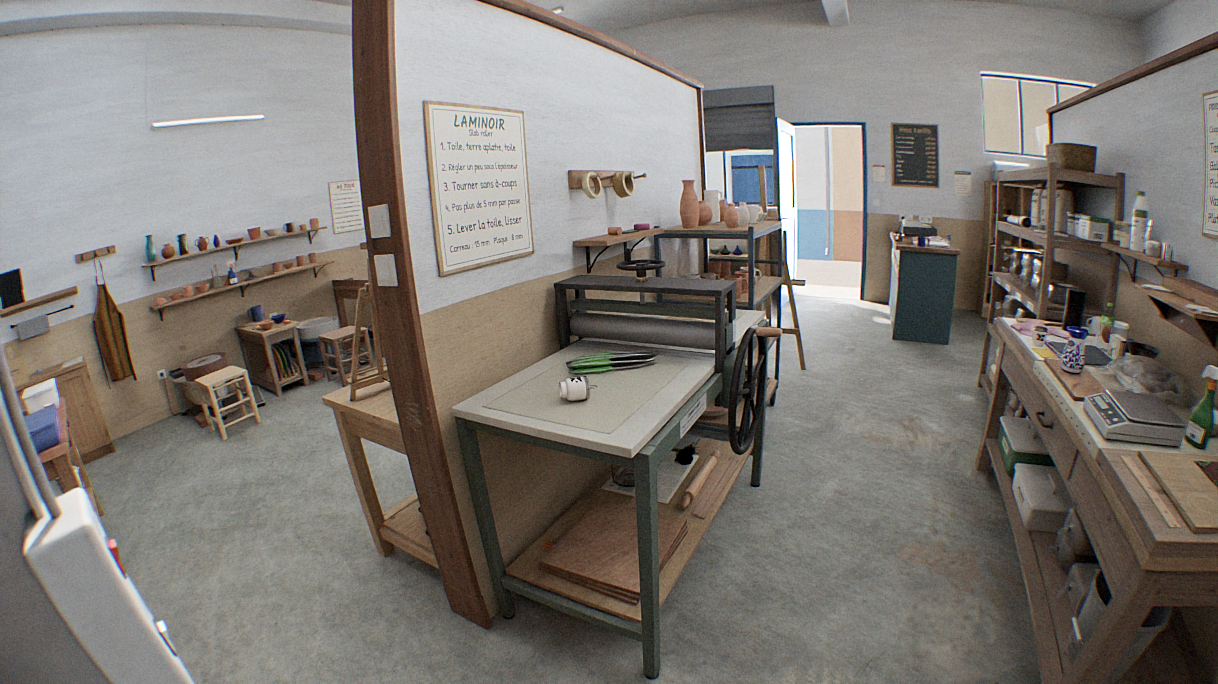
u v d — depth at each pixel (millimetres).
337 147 4750
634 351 1573
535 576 1533
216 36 3213
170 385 3425
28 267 2119
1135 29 2991
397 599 1685
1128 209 1512
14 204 1915
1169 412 800
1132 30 3022
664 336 1635
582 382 1307
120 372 2899
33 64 1737
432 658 1419
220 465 2644
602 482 2075
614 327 1721
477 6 1268
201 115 3321
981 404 2876
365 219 1219
